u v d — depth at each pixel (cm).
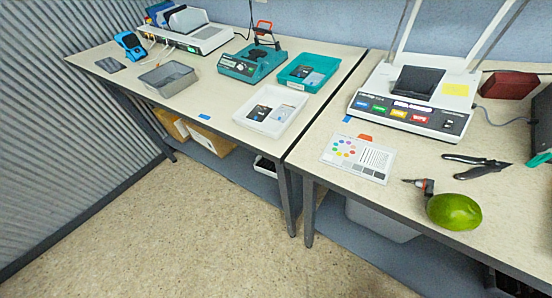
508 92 62.7
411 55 71.6
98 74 101.6
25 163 122.8
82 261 139.1
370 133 61.5
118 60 109.6
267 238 133.5
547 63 71.7
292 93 73.6
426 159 54.0
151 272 129.4
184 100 82.6
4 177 119.9
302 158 58.3
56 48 115.5
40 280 135.8
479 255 41.5
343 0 88.6
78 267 137.2
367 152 56.9
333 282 115.7
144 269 131.0
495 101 64.1
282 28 111.7
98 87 133.3
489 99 64.9
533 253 40.3
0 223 126.8
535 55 73.2
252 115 71.4
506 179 49.0
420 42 84.2
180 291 121.3
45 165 128.8
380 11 84.4
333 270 119.0
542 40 70.7
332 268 119.7
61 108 124.3
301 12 100.9
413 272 96.2
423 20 79.8
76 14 117.3
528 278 39.2
